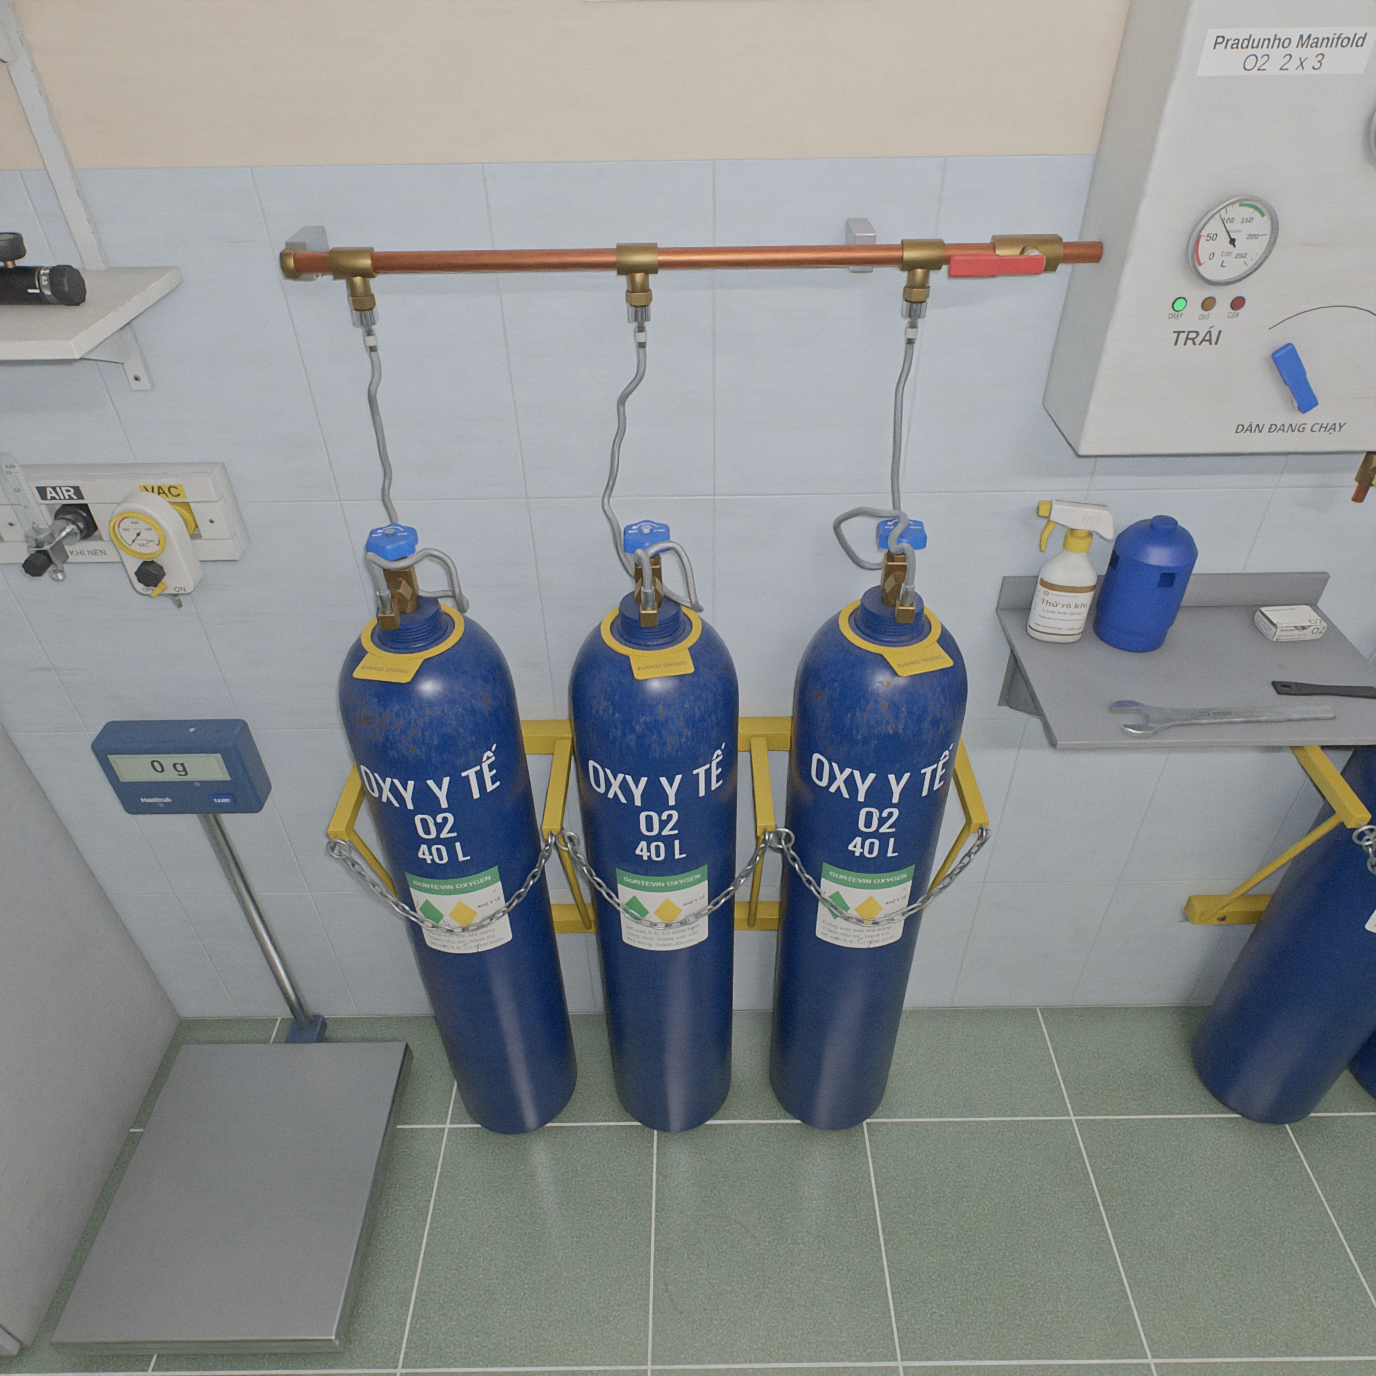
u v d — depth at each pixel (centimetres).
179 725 147.6
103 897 178.2
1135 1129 183.4
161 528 117.2
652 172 104.9
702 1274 164.7
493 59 98.4
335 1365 155.0
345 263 102.0
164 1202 167.3
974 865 176.1
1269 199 93.3
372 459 125.5
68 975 168.0
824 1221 171.2
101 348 110.1
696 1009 158.4
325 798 164.1
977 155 104.1
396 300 113.1
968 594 139.3
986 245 102.2
